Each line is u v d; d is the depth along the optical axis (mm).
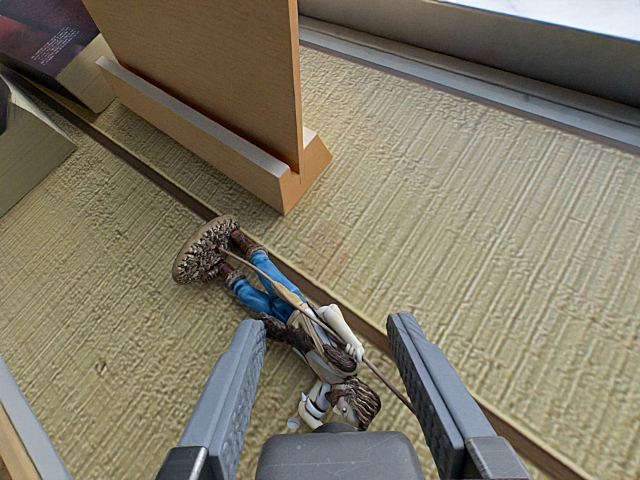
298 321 119
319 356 110
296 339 117
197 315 151
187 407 135
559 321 119
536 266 128
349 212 156
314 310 122
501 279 129
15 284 184
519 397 112
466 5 159
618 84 146
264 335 122
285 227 161
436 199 149
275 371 134
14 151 194
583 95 157
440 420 70
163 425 134
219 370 90
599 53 141
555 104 158
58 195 207
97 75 218
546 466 104
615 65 141
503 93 167
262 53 105
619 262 123
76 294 172
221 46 118
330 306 115
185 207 180
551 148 147
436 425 71
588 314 118
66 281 177
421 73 185
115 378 148
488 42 166
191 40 129
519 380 114
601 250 126
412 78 182
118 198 194
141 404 140
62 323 166
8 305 179
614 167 138
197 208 178
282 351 136
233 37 109
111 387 146
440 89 175
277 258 155
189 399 137
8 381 161
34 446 145
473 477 60
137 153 207
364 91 186
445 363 86
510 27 154
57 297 174
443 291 132
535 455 105
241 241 151
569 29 140
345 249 149
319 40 216
